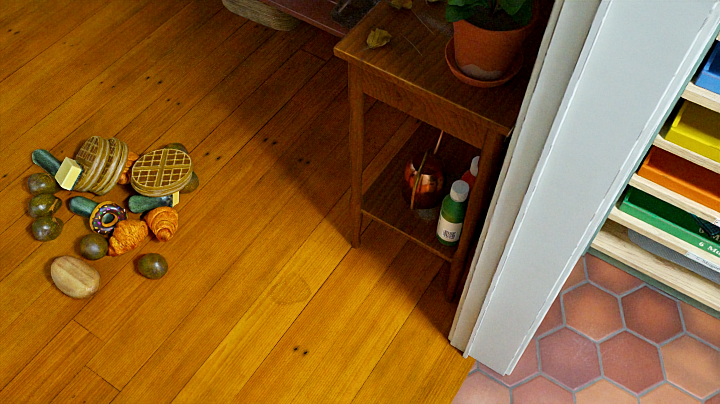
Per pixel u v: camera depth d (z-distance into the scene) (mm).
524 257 1217
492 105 1146
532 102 929
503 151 1703
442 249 1618
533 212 1106
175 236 1871
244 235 1875
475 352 1638
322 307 1748
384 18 1276
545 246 1155
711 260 1581
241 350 1676
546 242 1145
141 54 2299
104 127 2103
